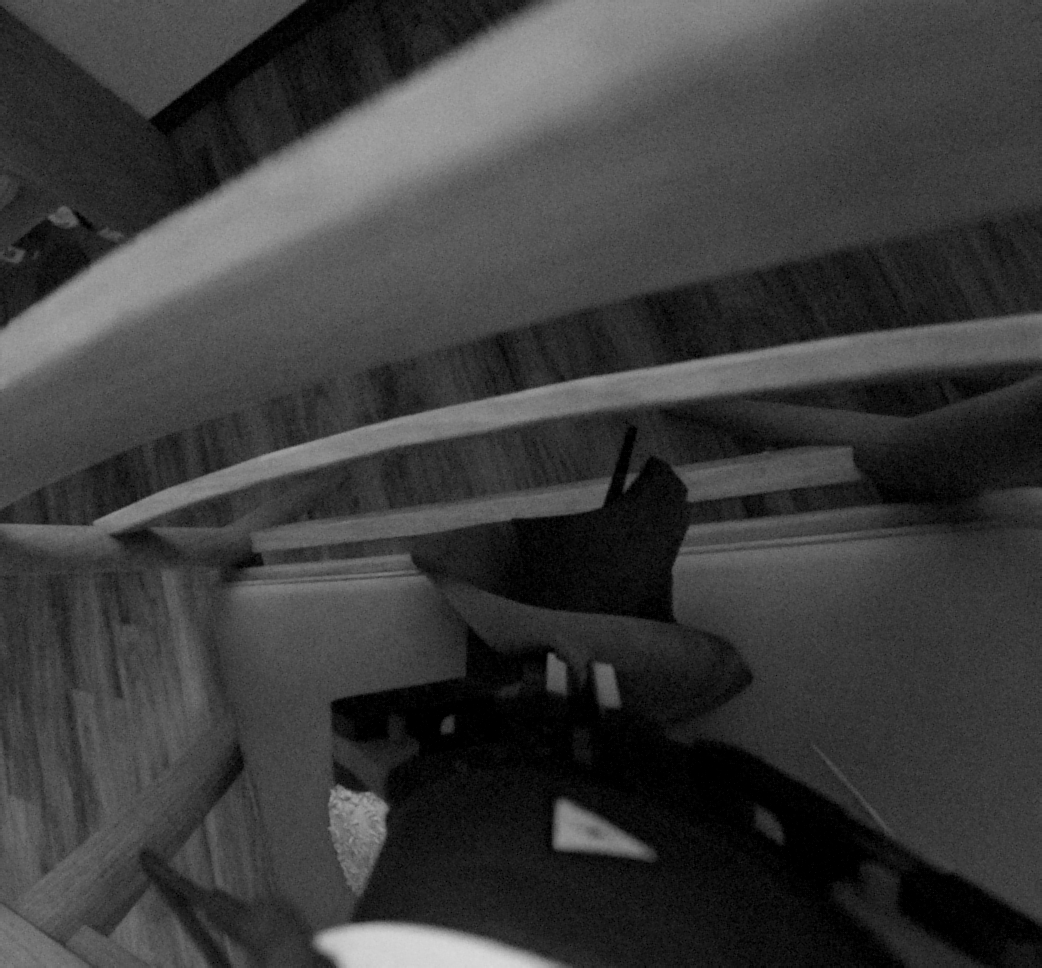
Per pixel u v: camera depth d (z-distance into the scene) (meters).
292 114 0.823
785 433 0.274
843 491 0.416
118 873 0.320
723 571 0.225
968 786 0.168
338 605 0.351
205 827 0.859
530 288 0.081
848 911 0.081
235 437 0.869
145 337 0.078
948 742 0.172
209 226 0.064
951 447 0.158
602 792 0.081
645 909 0.060
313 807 0.350
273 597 0.386
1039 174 0.052
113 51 0.805
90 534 0.303
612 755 0.124
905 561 0.186
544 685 0.162
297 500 0.550
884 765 0.183
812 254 0.077
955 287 0.374
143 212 0.829
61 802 1.110
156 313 0.071
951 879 0.077
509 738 0.124
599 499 0.282
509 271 0.072
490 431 0.183
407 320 0.090
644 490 0.177
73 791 1.087
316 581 0.368
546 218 0.056
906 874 0.079
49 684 1.160
